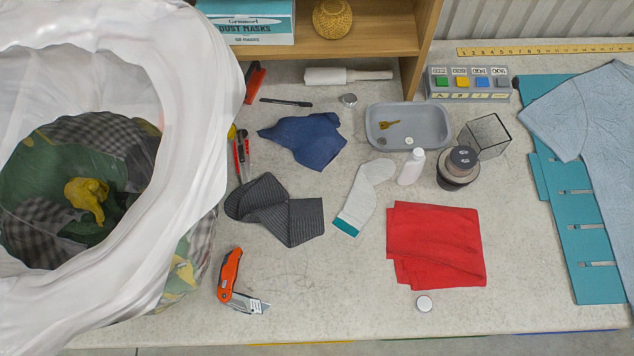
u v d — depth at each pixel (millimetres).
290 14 829
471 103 1084
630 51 1153
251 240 933
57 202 850
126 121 811
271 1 844
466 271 893
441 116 1040
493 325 858
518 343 1535
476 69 1077
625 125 1039
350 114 1069
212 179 480
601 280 885
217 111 492
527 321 861
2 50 611
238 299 862
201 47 557
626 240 917
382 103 1035
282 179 994
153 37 589
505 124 1058
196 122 513
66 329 424
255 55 896
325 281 896
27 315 459
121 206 866
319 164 1001
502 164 1011
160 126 729
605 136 1026
